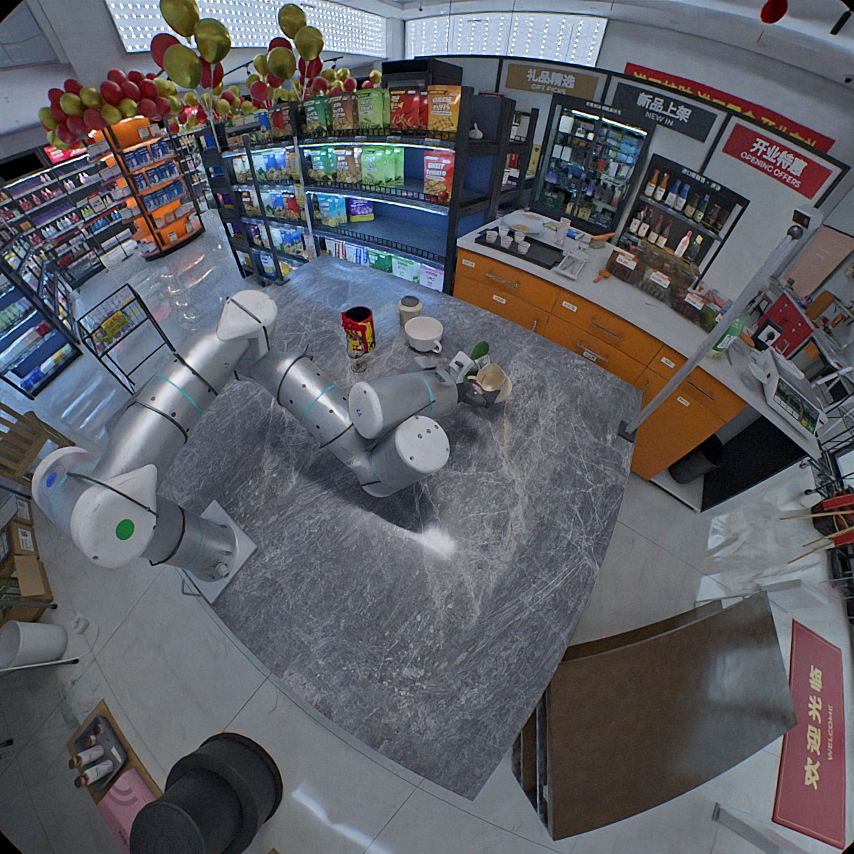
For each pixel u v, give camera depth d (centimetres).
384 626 52.9
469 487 71.0
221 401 80.7
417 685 46.4
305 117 100.2
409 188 117.6
